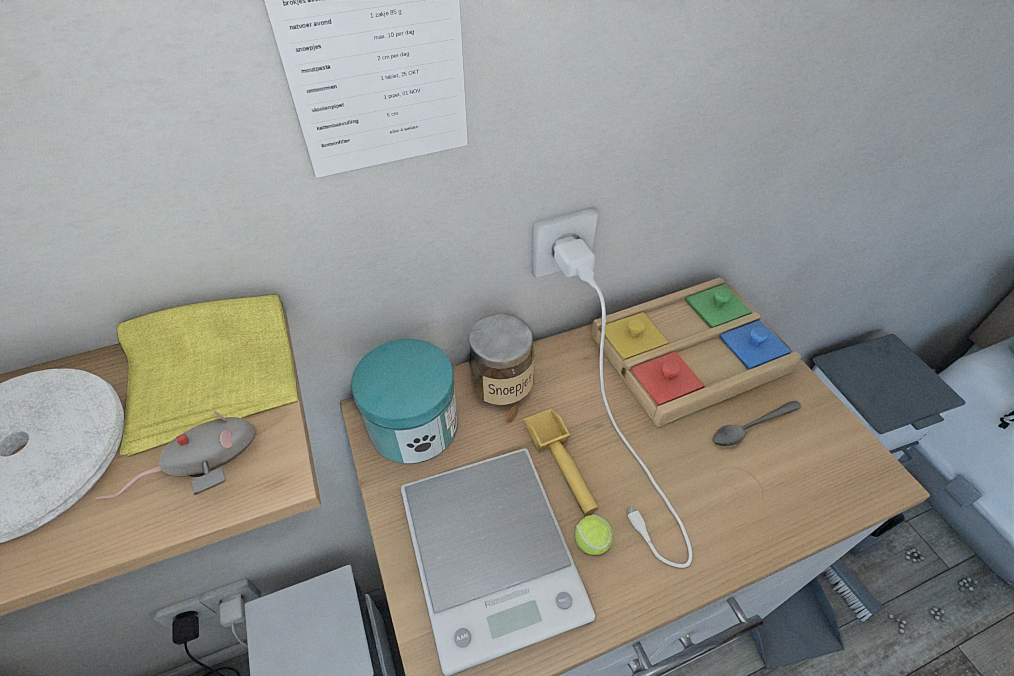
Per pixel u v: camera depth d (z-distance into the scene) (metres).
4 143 0.399
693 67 0.578
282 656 0.905
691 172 0.687
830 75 0.659
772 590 0.760
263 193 0.501
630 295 0.823
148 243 0.493
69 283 0.492
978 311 1.465
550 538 0.583
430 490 0.619
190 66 0.410
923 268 1.142
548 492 0.637
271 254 0.548
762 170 0.735
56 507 0.426
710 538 0.601
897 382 1.154
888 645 1.219
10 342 0.510
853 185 0.837
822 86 0.667
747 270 0.894
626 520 0.615
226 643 1.165
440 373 0.625
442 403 0.606
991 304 1.466
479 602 0.544
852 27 0.619
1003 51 0.747
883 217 0.937
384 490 0.640
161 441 0.474
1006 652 1.207
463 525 0.592
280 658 0.903
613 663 0.676
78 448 0.453
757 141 0.692
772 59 0.609
